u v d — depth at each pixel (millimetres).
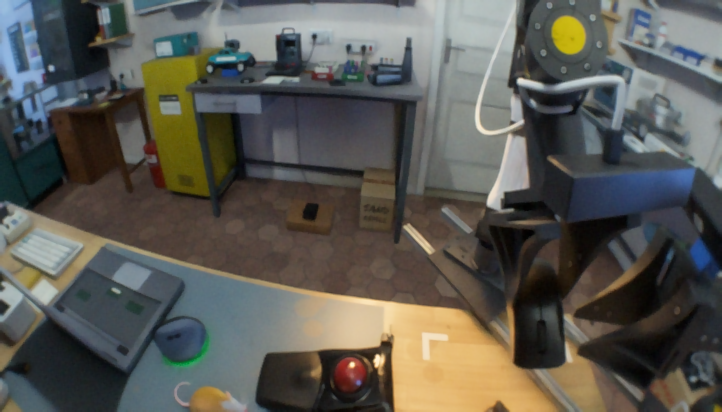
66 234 726
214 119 2134
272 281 1695
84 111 2084
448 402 415
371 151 2311
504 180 485
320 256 1859
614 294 206
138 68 2378
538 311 232
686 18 945
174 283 591
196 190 2290
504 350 475
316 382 427
